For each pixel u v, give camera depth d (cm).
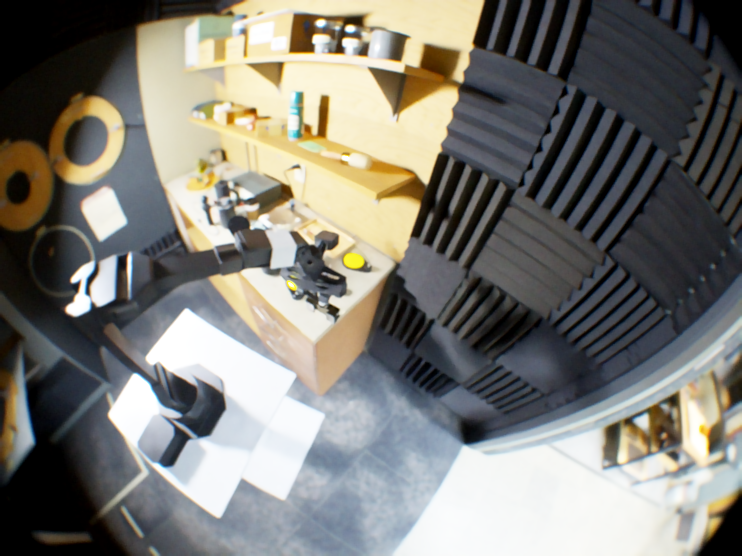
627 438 102.9
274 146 68.9
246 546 63.7
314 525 81.0
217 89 100.5
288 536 74.0
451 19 35.4
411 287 94.1
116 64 42.8
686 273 26.3
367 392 137.4
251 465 95.1
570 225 46.3
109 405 85.2
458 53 40.8
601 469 101.7
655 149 23.6
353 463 108.0
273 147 68.5
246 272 78.1
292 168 92.8
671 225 26.4
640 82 18.1
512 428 89.7
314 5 47.4
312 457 106.5
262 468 95.6
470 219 63.2
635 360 41.9
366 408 130.7
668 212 27.1
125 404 39.3
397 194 77.1
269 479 92.5
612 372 49.2
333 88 66.0
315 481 97.9
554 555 60.6
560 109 34.4
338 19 45.9
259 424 48.4
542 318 66.1
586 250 45.5
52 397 46.7
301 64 65.7
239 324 150.6
